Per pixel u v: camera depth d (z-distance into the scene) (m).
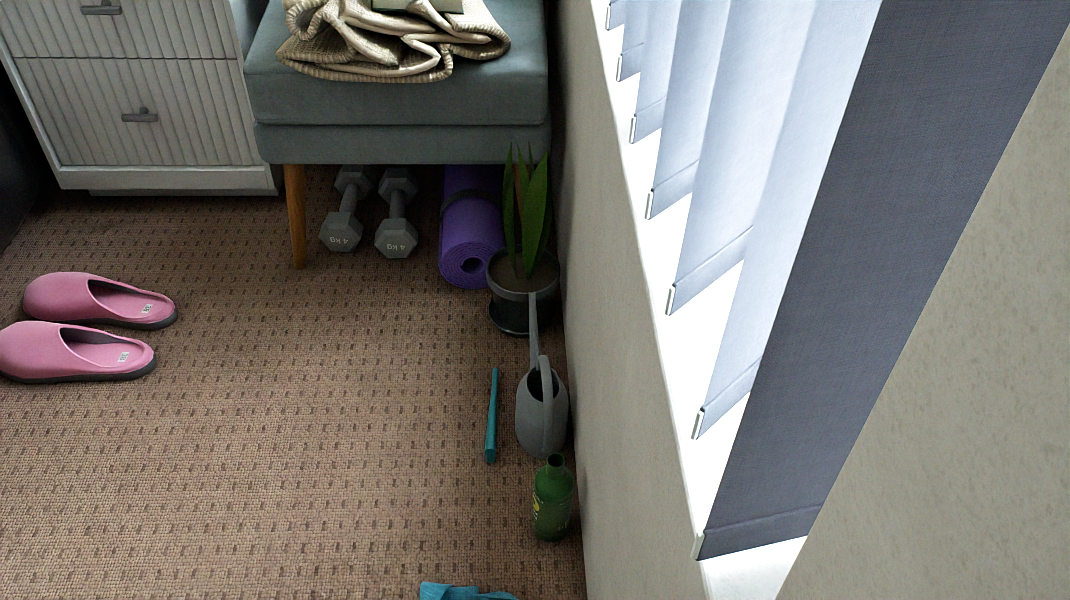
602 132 0.939
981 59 0.272
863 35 0.389
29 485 1.233
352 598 1.124
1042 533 0.186
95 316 1.452
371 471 1.268
